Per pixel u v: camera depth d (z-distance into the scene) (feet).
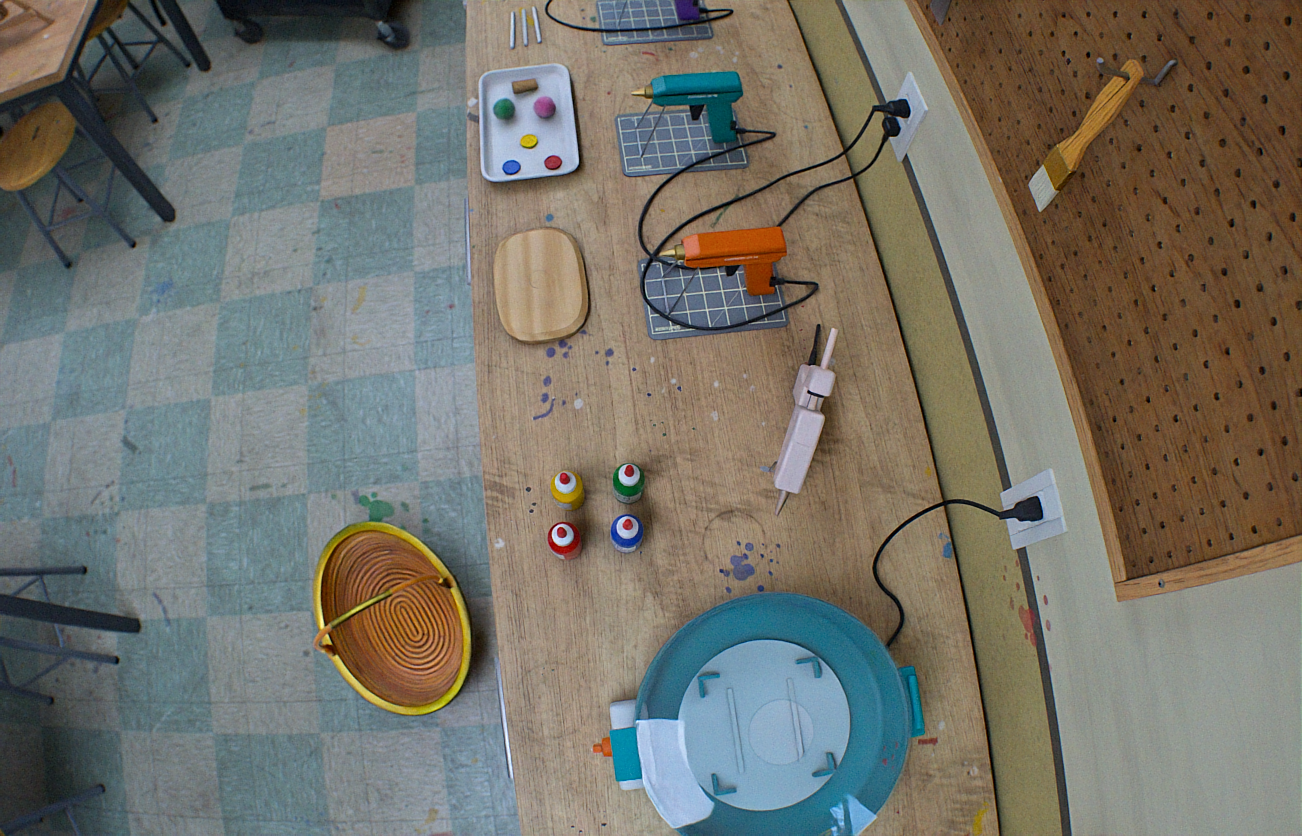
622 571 2.988
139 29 7.877
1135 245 1.671
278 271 6.596
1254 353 1.301
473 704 5.380
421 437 6.085
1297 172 1.088
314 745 5.207
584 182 3.614
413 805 5.090
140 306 6.457
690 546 3.028
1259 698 1.354
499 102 3.629
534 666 2.850
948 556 3.028
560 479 2.764
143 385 6.178
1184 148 1.414
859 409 3.245
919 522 3.077
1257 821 1.294
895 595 2.970
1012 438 2.579
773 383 3.276
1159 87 1.446
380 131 7.169
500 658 2.857
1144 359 1.701
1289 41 1.013
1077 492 2.186
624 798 2.681
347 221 6.788
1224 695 1.485
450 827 5.045
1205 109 1.312
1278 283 1.200
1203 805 1.512
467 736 5.294
